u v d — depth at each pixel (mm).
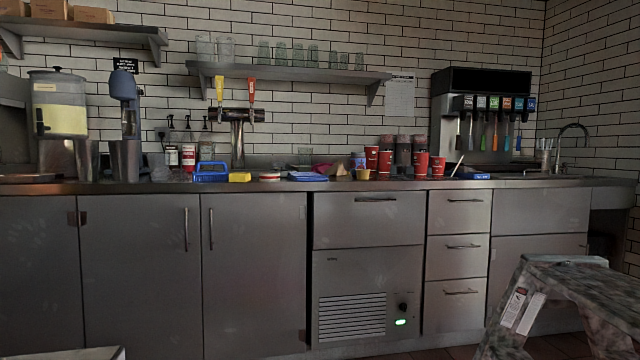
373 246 1507
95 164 1325
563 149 2216
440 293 1607
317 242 1450
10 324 1241
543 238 1698
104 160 1850
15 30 1650
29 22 1565
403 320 1592
